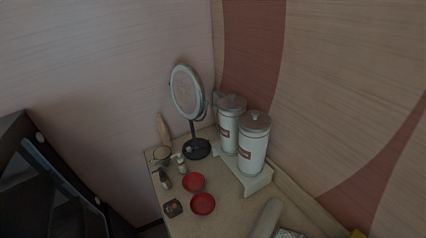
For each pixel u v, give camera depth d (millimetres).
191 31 642
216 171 676
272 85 488
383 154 248
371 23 208
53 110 484
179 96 641
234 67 640
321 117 365
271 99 513
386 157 243
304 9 306
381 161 253
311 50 332
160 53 622
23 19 330
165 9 548
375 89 237
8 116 374
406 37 173
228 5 530
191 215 515
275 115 519
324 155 384
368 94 250
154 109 723
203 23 650
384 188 255
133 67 591
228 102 552
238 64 609
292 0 322
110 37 495
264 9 404
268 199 551
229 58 649
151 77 649
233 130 570
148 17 532
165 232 1115
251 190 551
